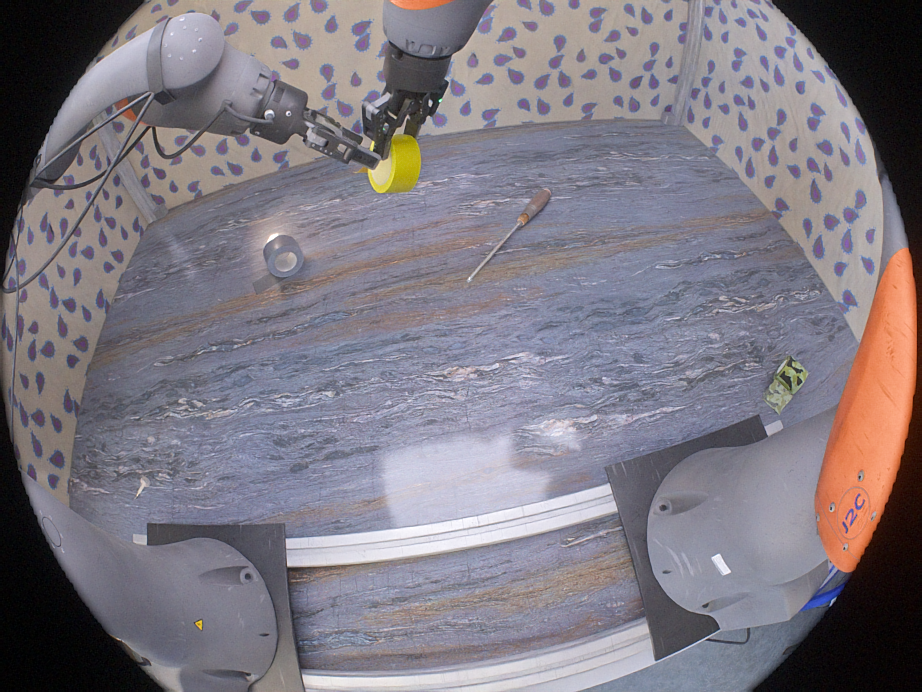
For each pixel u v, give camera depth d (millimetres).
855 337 582
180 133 861
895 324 95
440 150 1033
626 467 479
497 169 955
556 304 697
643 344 635
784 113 631
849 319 599
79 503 505
